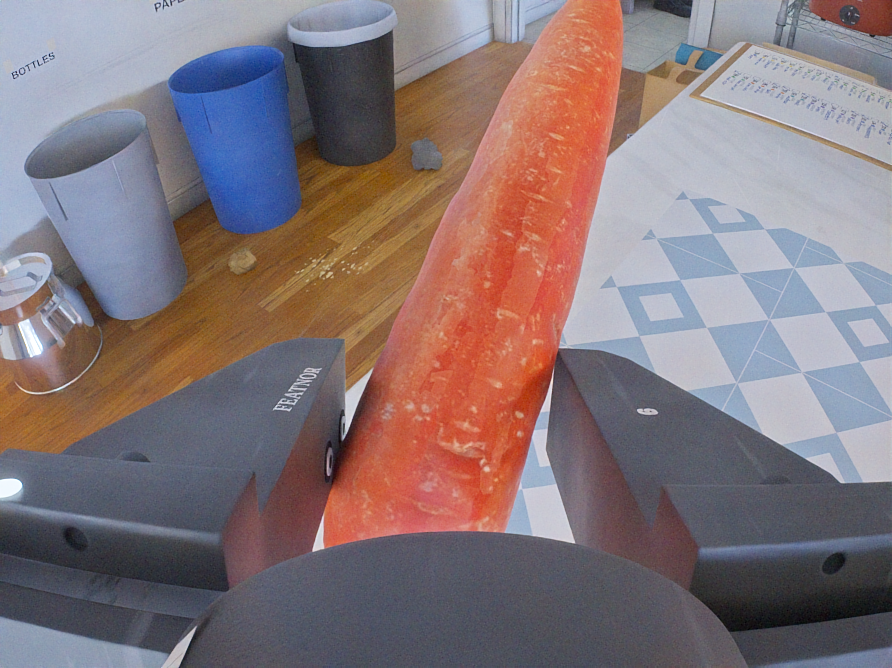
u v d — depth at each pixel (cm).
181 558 5.9
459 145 236.7
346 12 216.5
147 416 9.6
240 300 180.1
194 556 5.8
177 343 168.8
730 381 36.3
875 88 66.4
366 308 175.4
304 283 184.0
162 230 168.3
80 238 152.5
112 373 161.7
